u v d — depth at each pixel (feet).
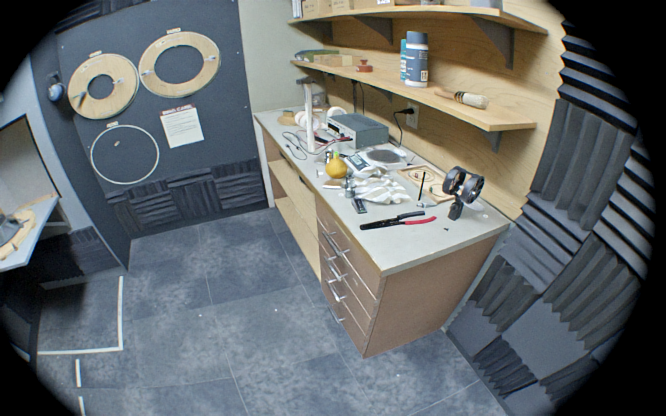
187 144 5.630
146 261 5.951
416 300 3.020
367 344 3.552
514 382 2.631
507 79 2.010
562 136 1.687
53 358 3.445
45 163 3.492
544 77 1.624
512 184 2.456
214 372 3.835
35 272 4.513
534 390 2.180
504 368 2.850
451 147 3.148
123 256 5.718
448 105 2.104
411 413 3.088
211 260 5.971
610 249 1.451
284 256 6.014
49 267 4.638
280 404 3.386
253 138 6.072
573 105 1.455
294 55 4.964
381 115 4.307
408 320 3.393
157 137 5.279
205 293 5.234
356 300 3.233
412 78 2.582
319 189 3.193
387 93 3.808
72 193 4.063
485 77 2.242
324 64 4.077
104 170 5.222
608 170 1.332
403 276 2.518
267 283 5.432
